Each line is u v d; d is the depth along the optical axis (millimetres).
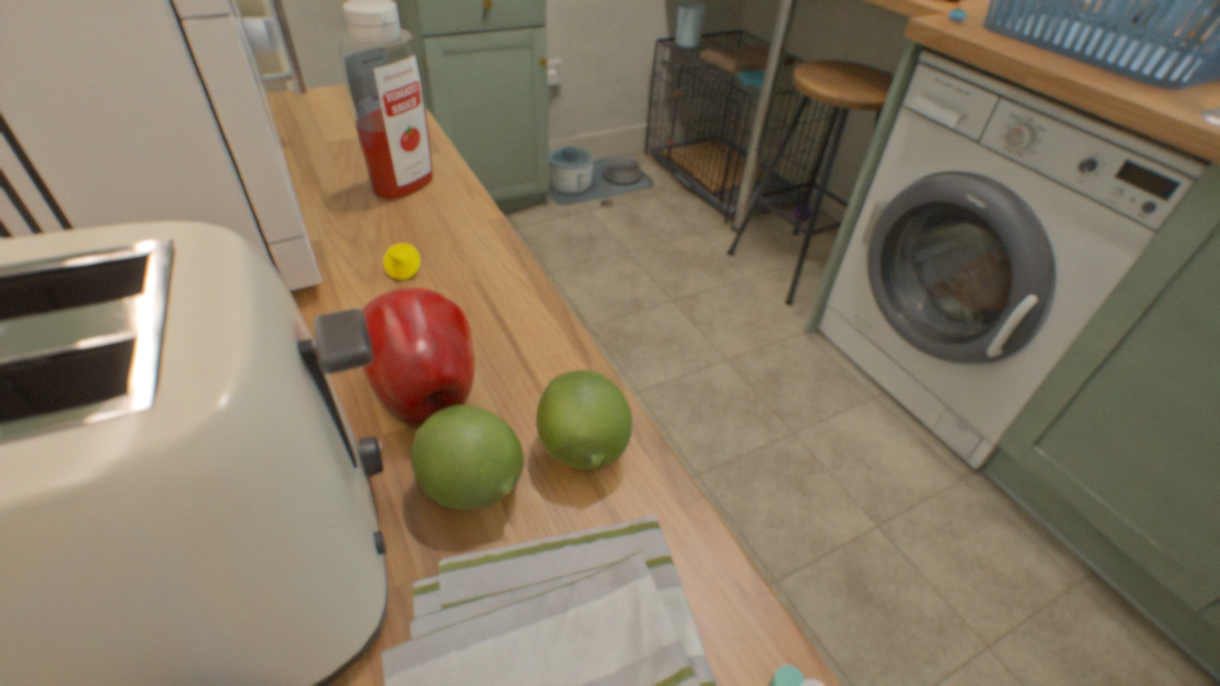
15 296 249
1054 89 1114
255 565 231
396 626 337
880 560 1377
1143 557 1226
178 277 248
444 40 1836
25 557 182
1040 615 1304
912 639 1252
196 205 441
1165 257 1055
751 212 2098
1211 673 1234
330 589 271
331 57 2002
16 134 370
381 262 577
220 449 201
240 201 453
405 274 557
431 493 363
